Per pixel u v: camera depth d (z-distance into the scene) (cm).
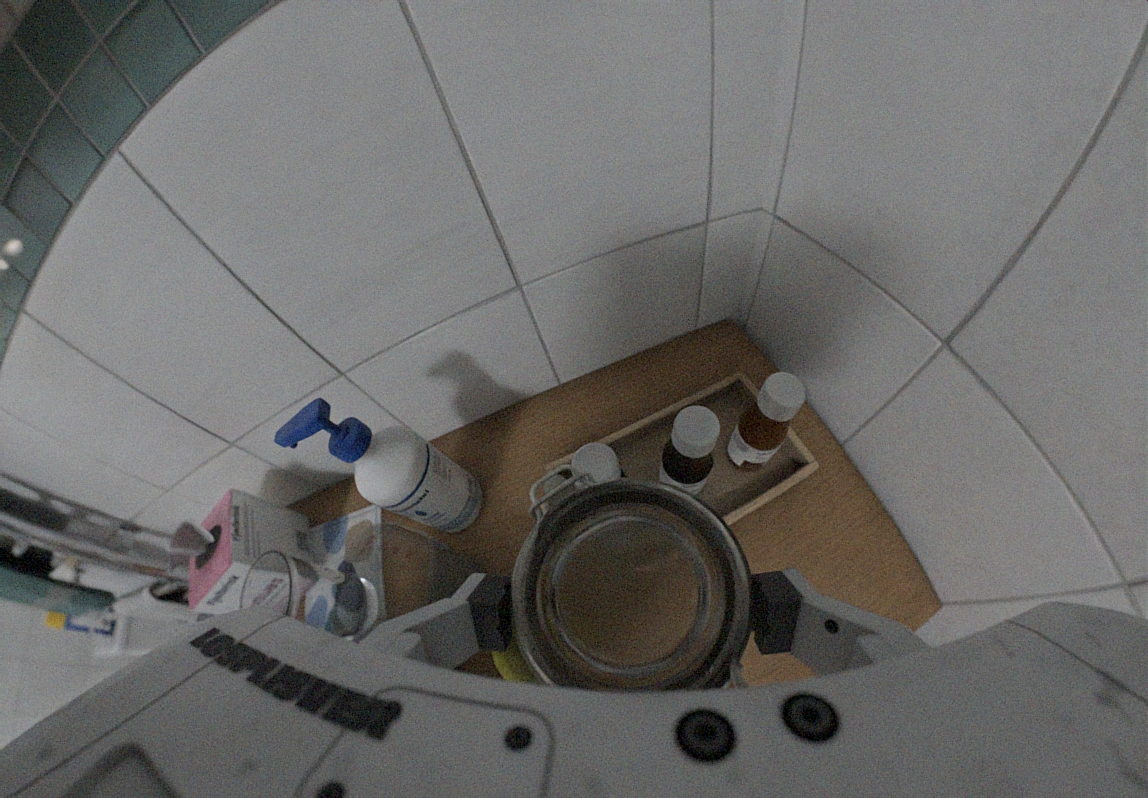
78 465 17.6
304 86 10.4
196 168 10.4
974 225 10.0
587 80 15.4
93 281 10.1
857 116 13.2
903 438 20.9
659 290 32.8
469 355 31.7
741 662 20.6
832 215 19.8
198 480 29.2
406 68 12.0
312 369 25.6
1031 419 9.8
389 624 6.3
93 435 17.0
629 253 28.0
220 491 32.4
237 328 19.3
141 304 13.5
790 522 25.4
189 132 8.8
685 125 19.2
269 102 10.1
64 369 11.6
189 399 21.2
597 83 15.6
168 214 11.1
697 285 33.8
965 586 15.8
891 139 12.1
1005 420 11.6
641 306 34.0
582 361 38.2
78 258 8.5
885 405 22.2
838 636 5.1
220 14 5.4
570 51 13.6
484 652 25.4
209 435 25.3
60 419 13.5
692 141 20.3
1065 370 7.3
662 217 25.7
